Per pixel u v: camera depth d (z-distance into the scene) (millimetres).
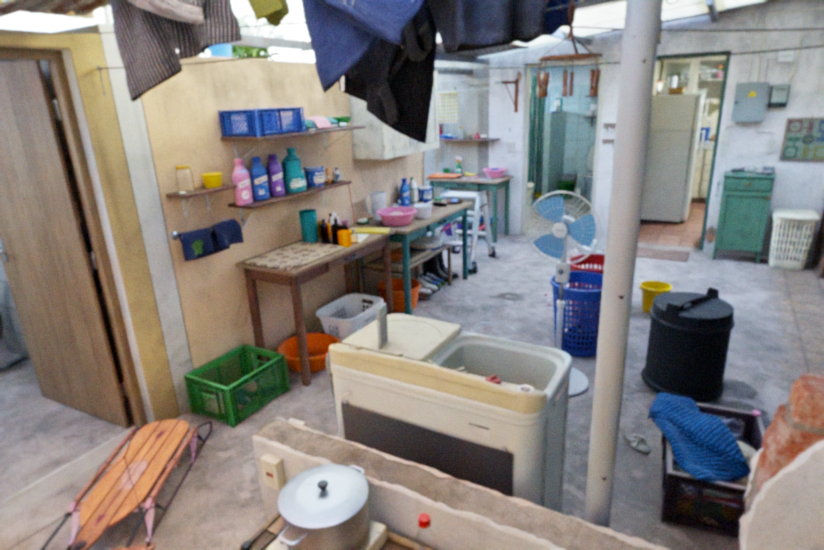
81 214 2991
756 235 5268
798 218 4945
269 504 2022
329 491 1540
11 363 3771
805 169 5138
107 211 2597
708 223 5689
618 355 1425
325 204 4026
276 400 3247
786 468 1068
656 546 1407
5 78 2530
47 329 3082
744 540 1152
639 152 1255
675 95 6575
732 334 3867
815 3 4748
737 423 2446
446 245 4952
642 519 2243
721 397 3095
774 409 2961
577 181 9313
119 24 1358
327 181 3843
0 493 2547
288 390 3345
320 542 1454
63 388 3211
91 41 2431
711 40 5202
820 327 3923
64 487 2570
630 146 1252
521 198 6662
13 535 2291
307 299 3986
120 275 2704
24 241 2903
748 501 1219
